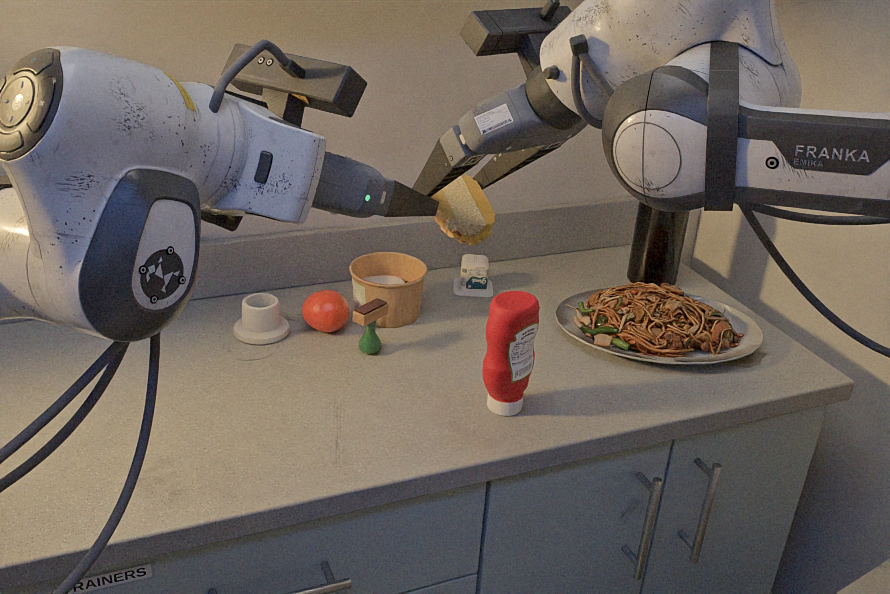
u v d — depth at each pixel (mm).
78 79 504
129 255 527
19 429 1025
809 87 1378
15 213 566
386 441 1044
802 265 1439
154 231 538
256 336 1220
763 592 1420
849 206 554
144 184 534
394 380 1162
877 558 1372
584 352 1254
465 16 1310
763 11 624
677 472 1199
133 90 530
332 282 1406
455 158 792
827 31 1332
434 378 1172
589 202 1536
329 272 1394
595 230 1561
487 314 1339
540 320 1331
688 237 1678
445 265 1473
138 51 1159
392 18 1270
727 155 571
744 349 1249
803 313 1451
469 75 1355
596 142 1501
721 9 625
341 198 674
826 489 1454
